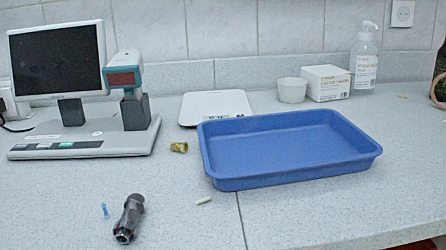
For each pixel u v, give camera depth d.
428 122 0.658
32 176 0.516
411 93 0.842
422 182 0.455
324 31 0.891
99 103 0.864
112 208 0.436
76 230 0.392
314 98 0.808
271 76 0.904
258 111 0.760
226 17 0.848
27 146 0.575
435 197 0.418
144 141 0.586
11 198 0.454
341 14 0.874
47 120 0.762
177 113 0.769
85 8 0.796
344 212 0.409
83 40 0.576
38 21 0.793
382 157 0.534
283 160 0.540
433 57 0.931
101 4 0.797
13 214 0.417
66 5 0.786
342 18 0.879
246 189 0.468
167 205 0.442
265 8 0.848
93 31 0.574
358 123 0.672
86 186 0.488
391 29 0.905
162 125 0.705
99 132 0.630
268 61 0.885
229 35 0.868
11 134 0.687
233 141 0.615
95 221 0.410
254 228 0.392
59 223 0.404
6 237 0.371
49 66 0.583
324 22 0.881
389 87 0.897
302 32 0.885
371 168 0.504
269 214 0.416
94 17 0.809
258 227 0.394
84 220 0.411
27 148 0.571
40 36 0.570
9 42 0.569
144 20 0.828
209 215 0.419
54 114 0.799
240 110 0.723
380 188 0.452
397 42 0.924
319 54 0.892
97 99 0.877
